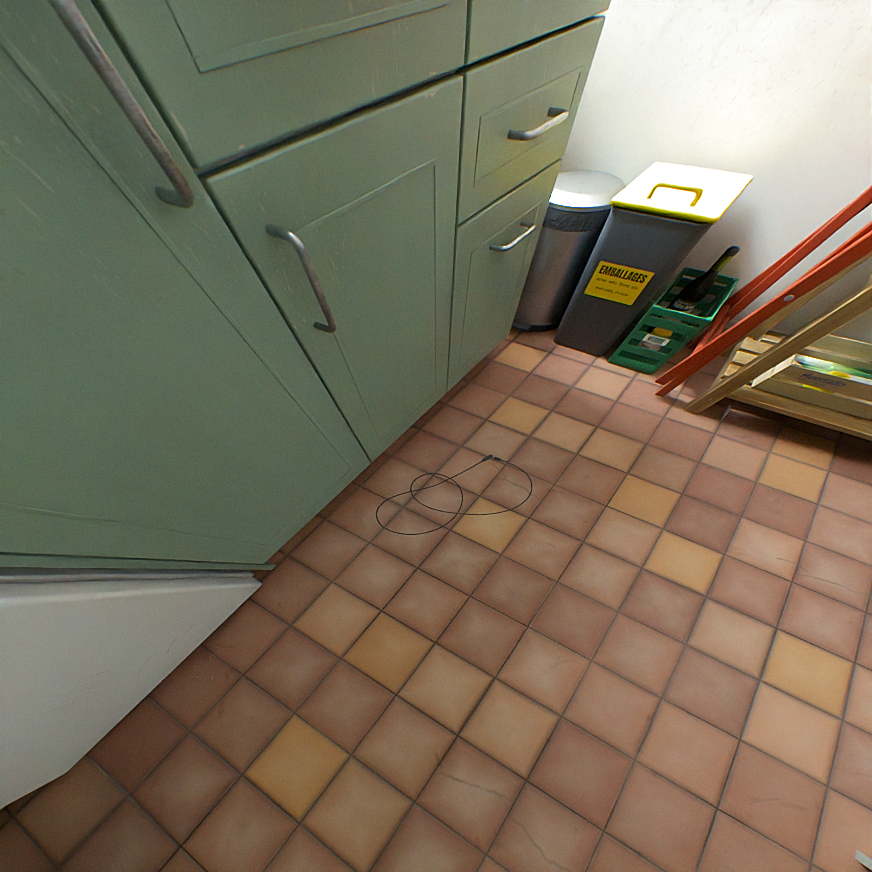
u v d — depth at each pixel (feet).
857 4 1.678
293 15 0.657
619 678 2.104
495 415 3.168
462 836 1.780
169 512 1.249
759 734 1.946
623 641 2.204
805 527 2.539
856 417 2.584
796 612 2.255
